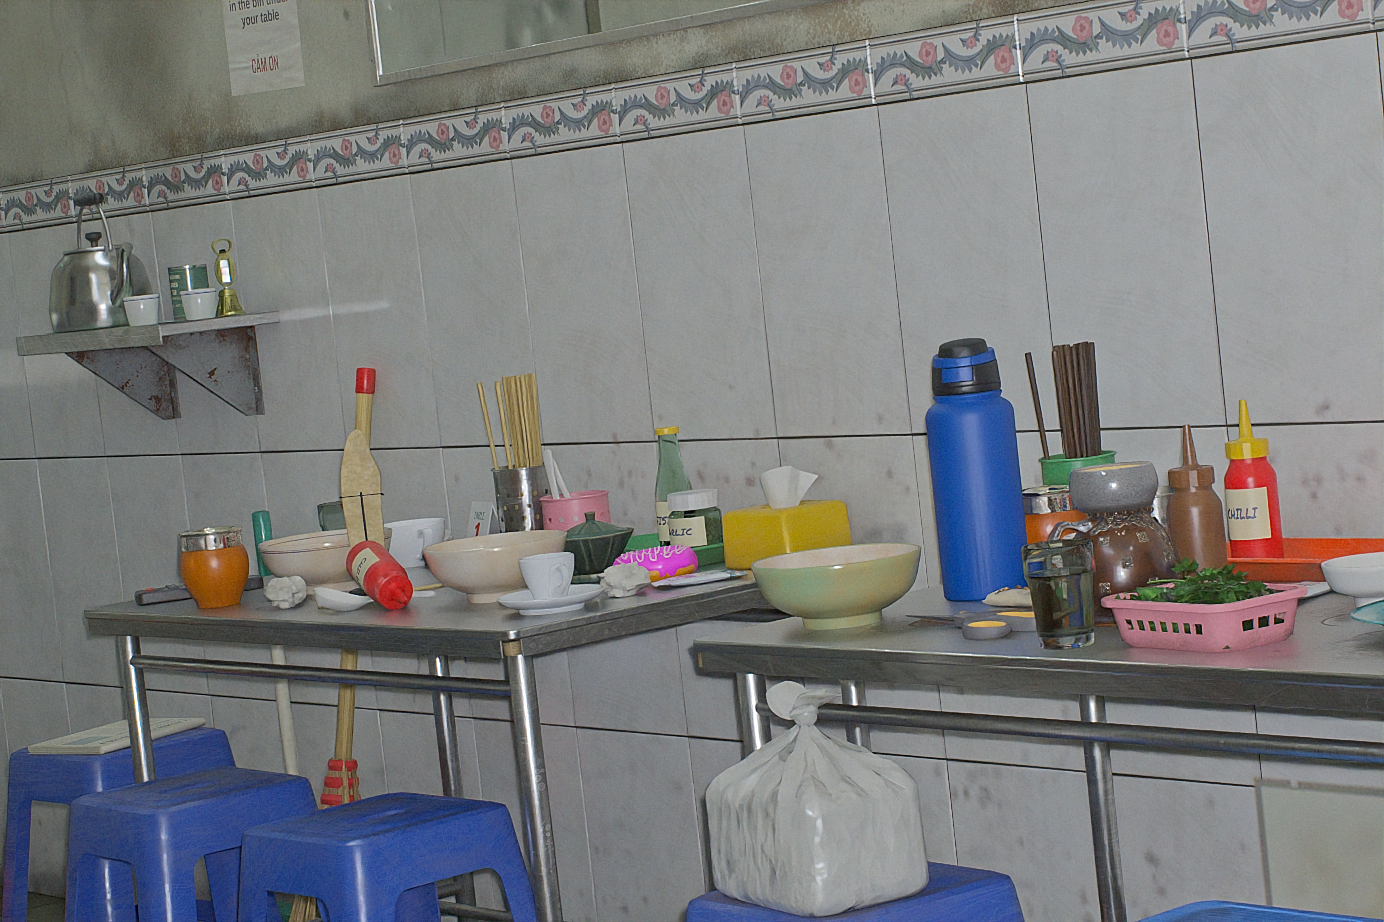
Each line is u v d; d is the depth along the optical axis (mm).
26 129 5457
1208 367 3464
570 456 4380
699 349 4133
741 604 3707
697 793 4259
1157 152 3481
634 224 4204
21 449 5627
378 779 4866
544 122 4320
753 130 3994
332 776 4684
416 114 4556
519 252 4409
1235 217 3407
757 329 4039
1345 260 3300
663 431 4024
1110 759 3564
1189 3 3413
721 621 4171
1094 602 3002
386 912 3544
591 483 4351
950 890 2956
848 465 3939
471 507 4404
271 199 4885
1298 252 3347
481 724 4632
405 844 3573
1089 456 3464
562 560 3612
